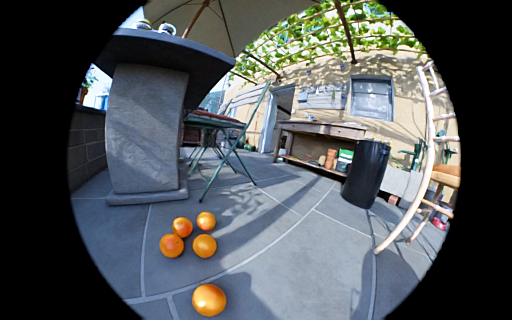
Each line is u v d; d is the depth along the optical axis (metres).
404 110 0.712
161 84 0.294
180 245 0.214
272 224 0.482
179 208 0.424
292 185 1.056
